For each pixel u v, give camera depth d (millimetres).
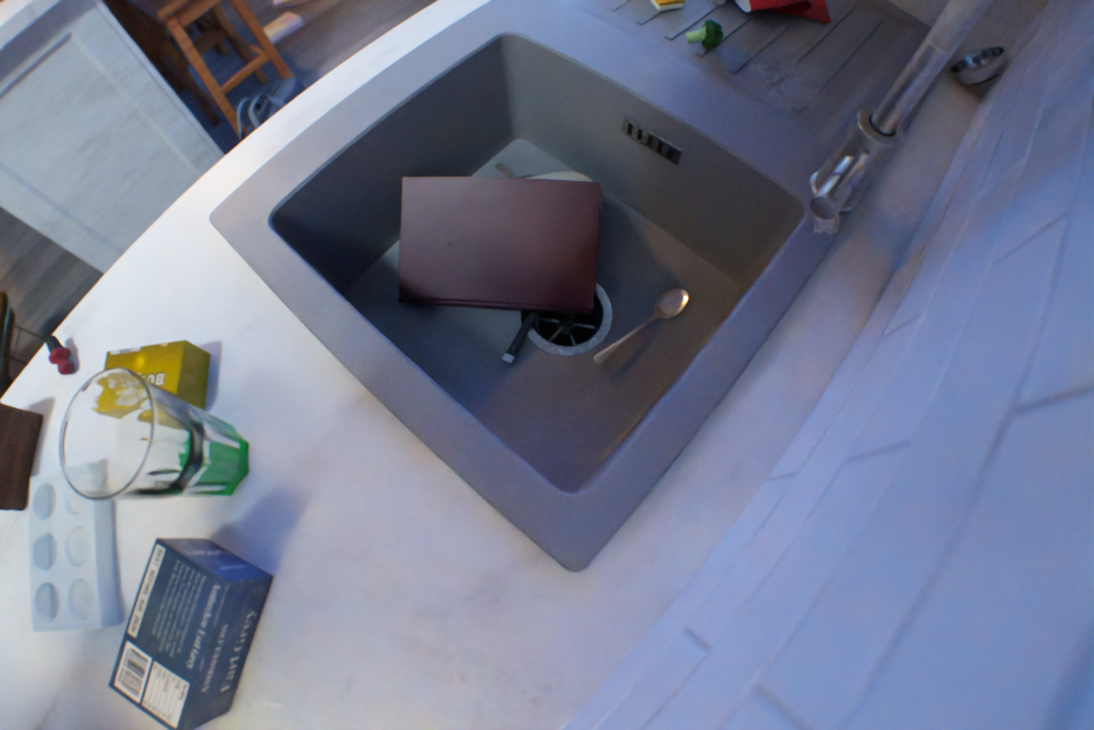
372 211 571
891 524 170
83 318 425
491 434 381
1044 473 109
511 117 655
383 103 488
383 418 393
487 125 629
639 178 600
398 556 360
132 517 363
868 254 439
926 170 476
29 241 1549
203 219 458
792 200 457
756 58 515
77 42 834
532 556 360
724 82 501
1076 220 162
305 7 1916
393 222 616
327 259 561
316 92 510
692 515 369
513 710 325
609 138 577
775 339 412
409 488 376
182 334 417
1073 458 101
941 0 533
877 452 229
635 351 600
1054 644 74
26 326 1423
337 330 407
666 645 288
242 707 318
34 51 763
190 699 265
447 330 609
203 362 398
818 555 208
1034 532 99
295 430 389
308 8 1912
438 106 535
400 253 581
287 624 341
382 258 637
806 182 454
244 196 454
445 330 609
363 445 386
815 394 397
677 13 544
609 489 367
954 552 125
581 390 586
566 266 570
